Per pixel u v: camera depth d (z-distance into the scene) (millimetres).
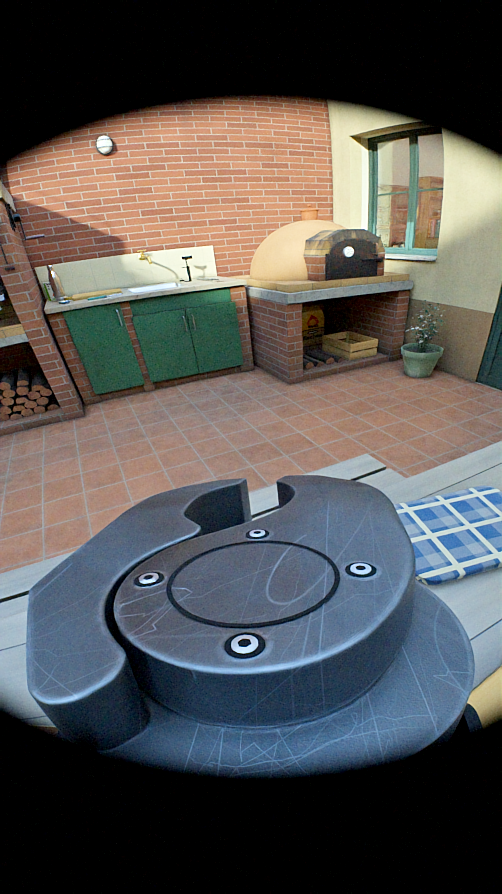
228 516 123
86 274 2639
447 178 2061
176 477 1808
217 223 2816
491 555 448
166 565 62
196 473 1826
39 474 1910
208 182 2591
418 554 464
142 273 2808
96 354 2495
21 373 2443
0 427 2332
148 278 2851
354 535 69
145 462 1949
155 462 1942
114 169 2279
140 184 2416
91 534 1484
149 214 2573
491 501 539
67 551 1402
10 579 801
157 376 2785
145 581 56
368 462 1135
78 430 2342
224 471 1825
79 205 2341
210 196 2664
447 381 2651
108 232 2535
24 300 1948
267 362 2988
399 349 3058
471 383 2595
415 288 2738
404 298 2755
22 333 2047
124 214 2503
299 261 2437
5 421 2412
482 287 2246
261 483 1718
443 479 623
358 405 2388
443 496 561
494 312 2250
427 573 436
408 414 2231
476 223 2067
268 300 2566
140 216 2557
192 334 2706
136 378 2724
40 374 2604
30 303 1972
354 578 53
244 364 3071
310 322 3353
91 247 2550
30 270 2324
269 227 3004
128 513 92
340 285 2456
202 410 2481
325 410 2355
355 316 3256
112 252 2633
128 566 62
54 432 2341
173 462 1930
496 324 2287
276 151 2621
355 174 2763
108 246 2596
